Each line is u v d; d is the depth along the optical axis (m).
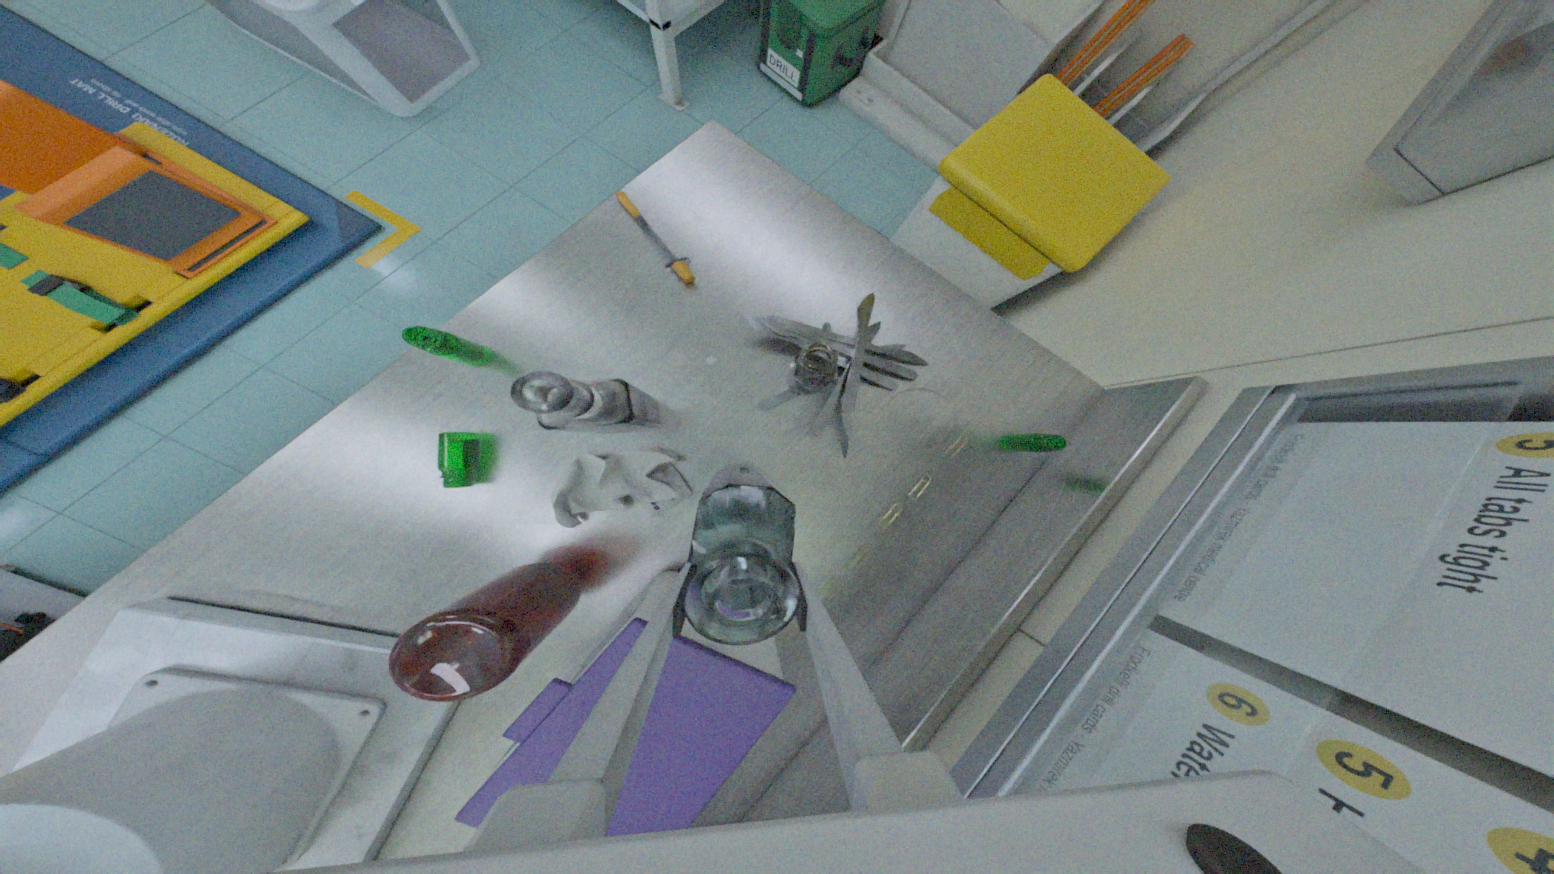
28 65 0.816
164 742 0.177
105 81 0.837
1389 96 0.402
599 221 0.280
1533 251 0.197
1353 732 0.109
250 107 0.907
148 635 0.212
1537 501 0.116
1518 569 0.110
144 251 0.737
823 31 0.931
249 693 0.211
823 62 1.011
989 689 0.231
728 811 0.275
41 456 0.793
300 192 0.889
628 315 0.280
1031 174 0.583
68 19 0.856
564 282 0.274
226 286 0.856
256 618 0.228
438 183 0.966
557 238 0.275
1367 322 0.233
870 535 0.303
